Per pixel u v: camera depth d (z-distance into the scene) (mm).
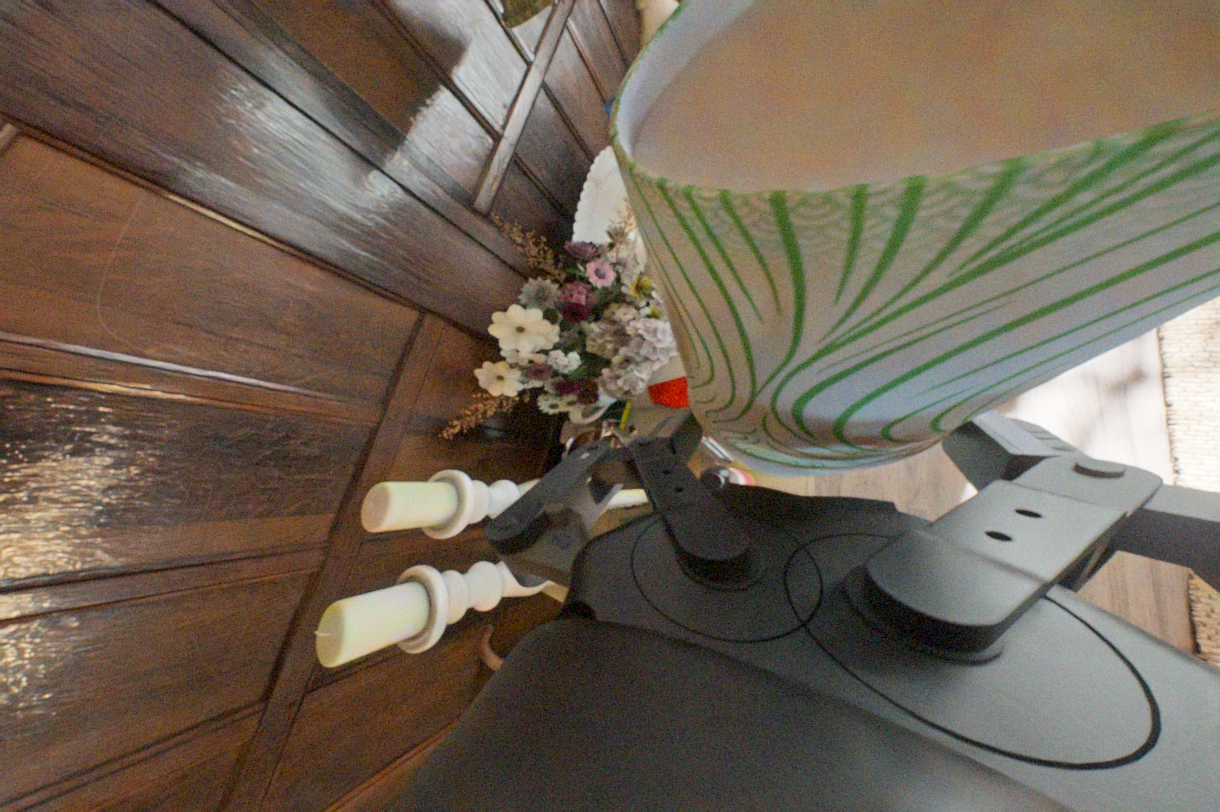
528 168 692
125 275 310
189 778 369
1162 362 851
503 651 765
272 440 404
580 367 517
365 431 487
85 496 301
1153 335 873
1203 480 758
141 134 303
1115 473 56
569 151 809
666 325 478
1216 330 816
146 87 306
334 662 301
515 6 458
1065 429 902
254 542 397
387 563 530
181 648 358
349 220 444
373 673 516
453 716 662
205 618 370
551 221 776
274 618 420
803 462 95
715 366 51
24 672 284
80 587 297
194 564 357
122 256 307
